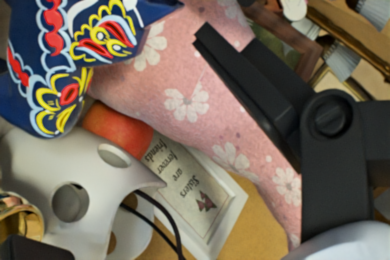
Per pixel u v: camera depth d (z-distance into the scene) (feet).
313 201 0.196
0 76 0.646
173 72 0.763
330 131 0.205
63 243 0.742
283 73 0.260
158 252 1.501
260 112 0.236
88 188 0.776
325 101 0.219
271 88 0.232
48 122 0.618
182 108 0.784
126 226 1.152
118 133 1.144
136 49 0.505
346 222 0.180
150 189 1.060
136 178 0.833
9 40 0.571
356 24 5.351
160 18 0.459
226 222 1.638
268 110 0.228
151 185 0.851
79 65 0.544
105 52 0.512
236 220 1.729
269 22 1.348
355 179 0.185
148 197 0.851
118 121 1.145
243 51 0.294
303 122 0.217
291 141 0.238
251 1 0.568
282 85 0.257
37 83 0.577
